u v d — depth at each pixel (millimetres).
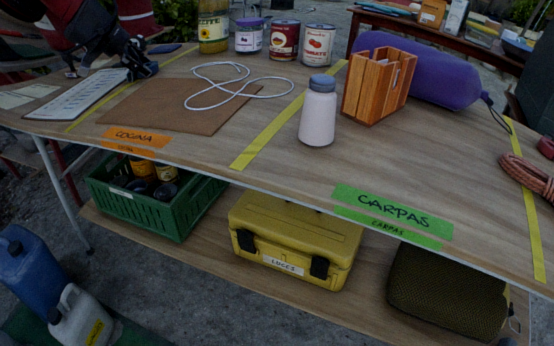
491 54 1162
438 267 805
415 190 450
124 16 811
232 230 855
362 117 531
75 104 576
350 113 541
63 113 552
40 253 774
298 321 1109
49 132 515
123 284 1122
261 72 651
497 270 393
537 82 851
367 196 431
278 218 823
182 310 1091
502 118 667
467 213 435
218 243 966
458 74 526
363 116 528
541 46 863
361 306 887
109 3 1345
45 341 941
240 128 504
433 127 569
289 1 3948
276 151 472
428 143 531
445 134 560
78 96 604
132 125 503
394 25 1281
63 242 1204
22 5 636
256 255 905
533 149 601
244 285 894
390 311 886
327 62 687
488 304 765
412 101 628
